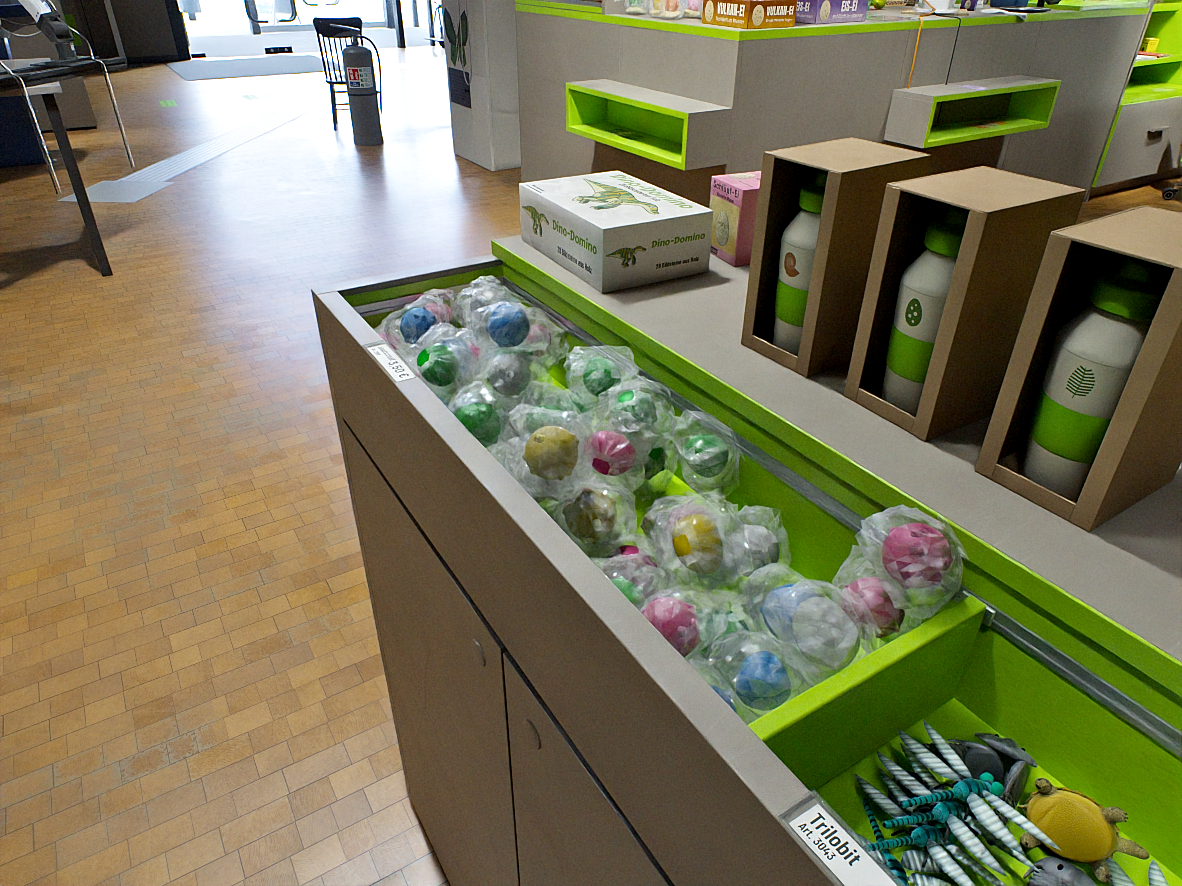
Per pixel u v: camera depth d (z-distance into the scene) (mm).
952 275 516
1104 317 440
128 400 2460
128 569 1798
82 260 3539
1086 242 420
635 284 795
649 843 459
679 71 3023
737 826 362
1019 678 467
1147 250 407
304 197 4434
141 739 1415
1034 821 423
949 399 540
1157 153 4563
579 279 813
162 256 3589
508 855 777
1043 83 3410
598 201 826
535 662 545
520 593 531
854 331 638
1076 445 466
